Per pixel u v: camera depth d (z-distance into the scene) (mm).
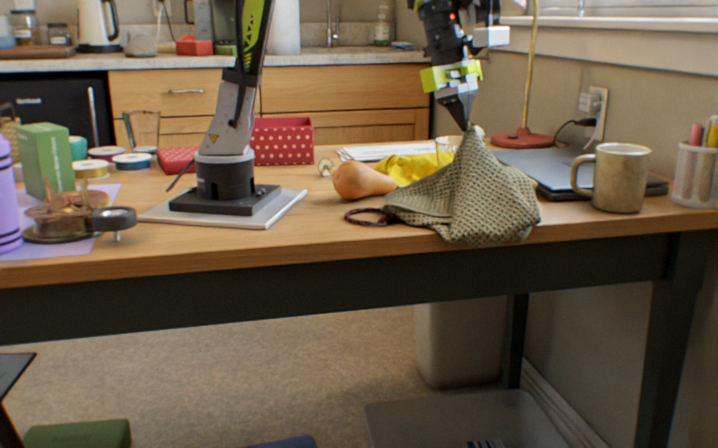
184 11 2795
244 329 2348
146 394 1951
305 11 2902
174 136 2369
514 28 1833
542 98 1738
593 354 1590
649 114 1324
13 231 892
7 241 886
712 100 1157
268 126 1506
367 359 2140
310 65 2395
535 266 1083
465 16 1003
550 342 1795
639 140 1361
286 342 2253
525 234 987
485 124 2107
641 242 1114
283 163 1398
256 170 1360
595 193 1074
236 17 969
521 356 1833
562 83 1636
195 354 2178
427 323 1903
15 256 884
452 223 962
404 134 2554
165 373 2064
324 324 2382
